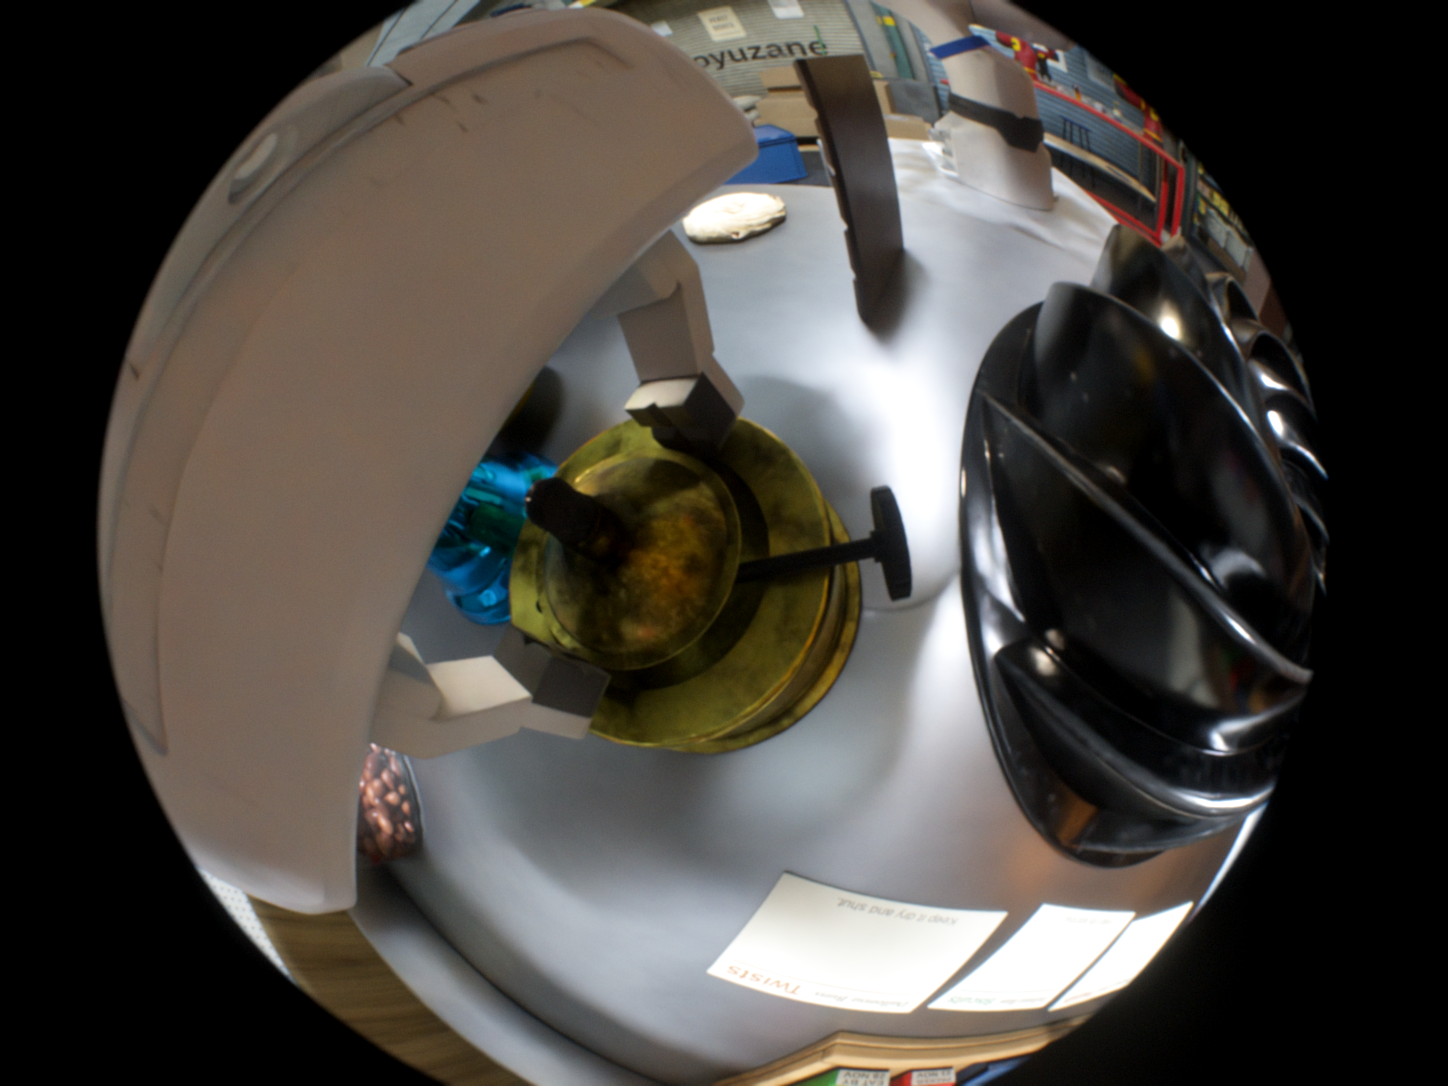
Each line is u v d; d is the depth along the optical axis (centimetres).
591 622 8.4
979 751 9.3
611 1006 8.0
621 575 8.1
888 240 14.1
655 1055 5.7
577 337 20.7
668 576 8.1
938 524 12.0
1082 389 6.8
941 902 7.5
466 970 8.9
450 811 13.7
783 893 9.2
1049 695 7.4
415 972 5.9
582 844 11.7
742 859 10.2
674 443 9.8
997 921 6.0
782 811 10.5
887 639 11.4
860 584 11.9
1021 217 24.3
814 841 9.9
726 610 13.1
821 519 9.0
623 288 7.1
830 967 7.3
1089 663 6.6
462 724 5.4
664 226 5.8
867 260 12.9
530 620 10.6
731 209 20.4
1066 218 22.5
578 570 8.3
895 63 131.5
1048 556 8.0
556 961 9.6
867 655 11.4
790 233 18.9
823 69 5.3
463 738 5.4
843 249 17.3
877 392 14.1
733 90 260.1
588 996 8.4
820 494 9.3
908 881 8.3
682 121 5.1
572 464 11.8
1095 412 6.4
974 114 16.8
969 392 12.9
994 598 10.1
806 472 9.5
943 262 15.3
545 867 11.7
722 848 10.5
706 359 8.4
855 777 10.3
